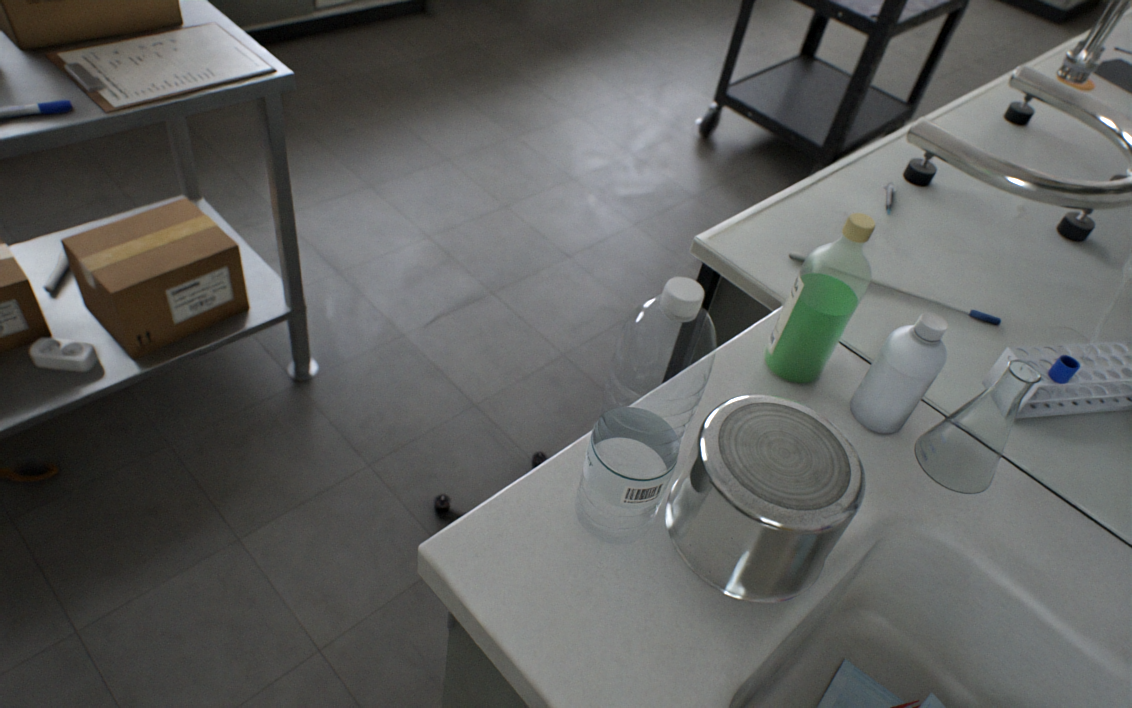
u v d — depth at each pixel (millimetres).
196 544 1830
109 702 1585
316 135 3010
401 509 1964
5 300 1748
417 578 1847
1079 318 1377
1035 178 1474
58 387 1776
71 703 1576
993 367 1200
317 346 2289
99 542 1801
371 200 2791
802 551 846
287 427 2083
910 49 4405
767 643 879
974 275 1419
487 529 923
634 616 876
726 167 3294
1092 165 1773
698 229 2965
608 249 2803
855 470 876
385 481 2012
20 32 1511
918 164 1600
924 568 1056
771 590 899
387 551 1883
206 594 1754
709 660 854
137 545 1809
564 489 976
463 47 3666
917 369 1032
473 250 2688
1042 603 968
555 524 940
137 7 1612
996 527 1038
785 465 865
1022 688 1022
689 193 3122
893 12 2712
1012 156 1749
